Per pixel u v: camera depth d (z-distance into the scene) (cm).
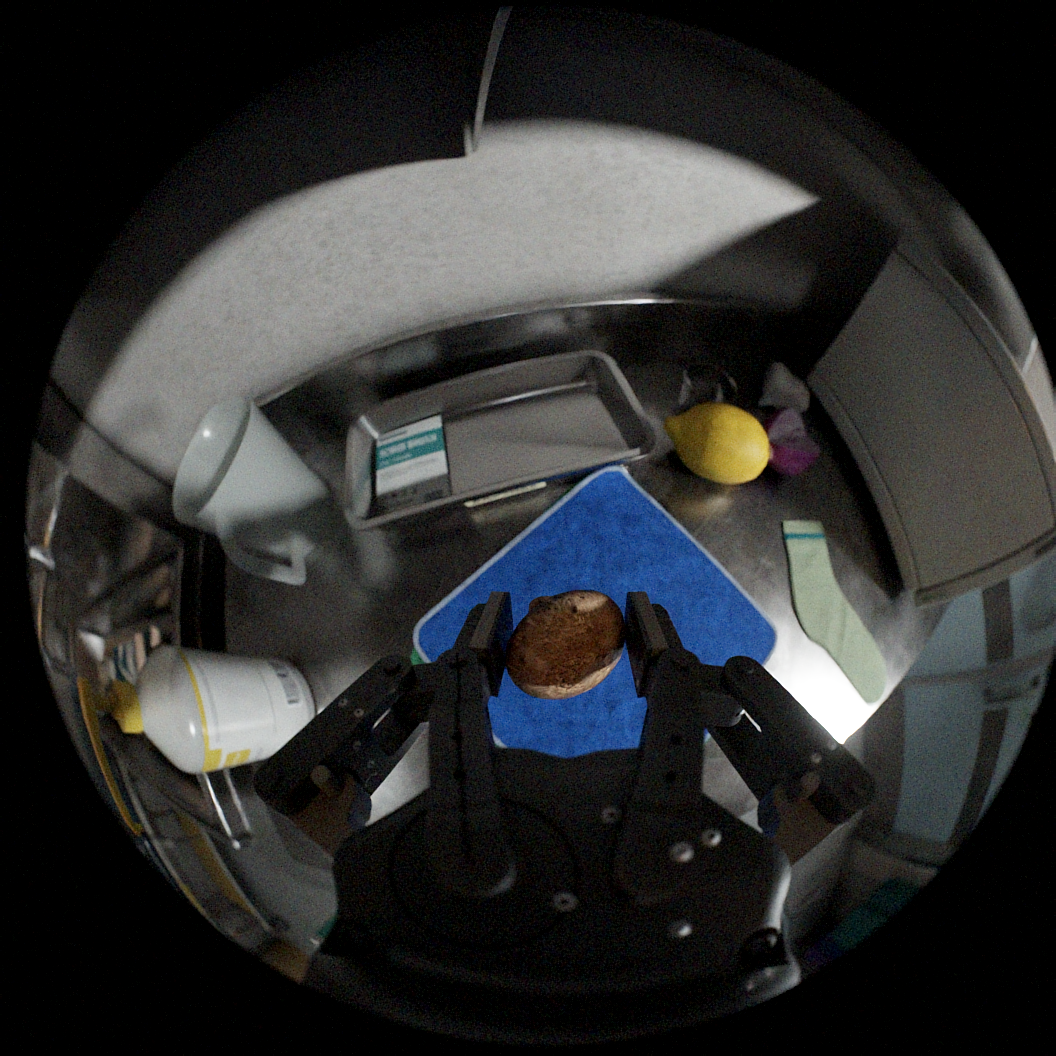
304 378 22.6
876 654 21.2
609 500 27.2
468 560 25.9
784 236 18.5
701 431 23.5
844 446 30.9
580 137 10.8
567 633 10.2
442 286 21.9
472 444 29.7
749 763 5.6
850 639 22.2
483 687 8.5
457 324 24.0
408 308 22.8
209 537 31.9
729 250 21.6
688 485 28.3
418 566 25.7
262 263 11.9
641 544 25.8
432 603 24.7
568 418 30.7
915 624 21.8
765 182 12.5
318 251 14.0
